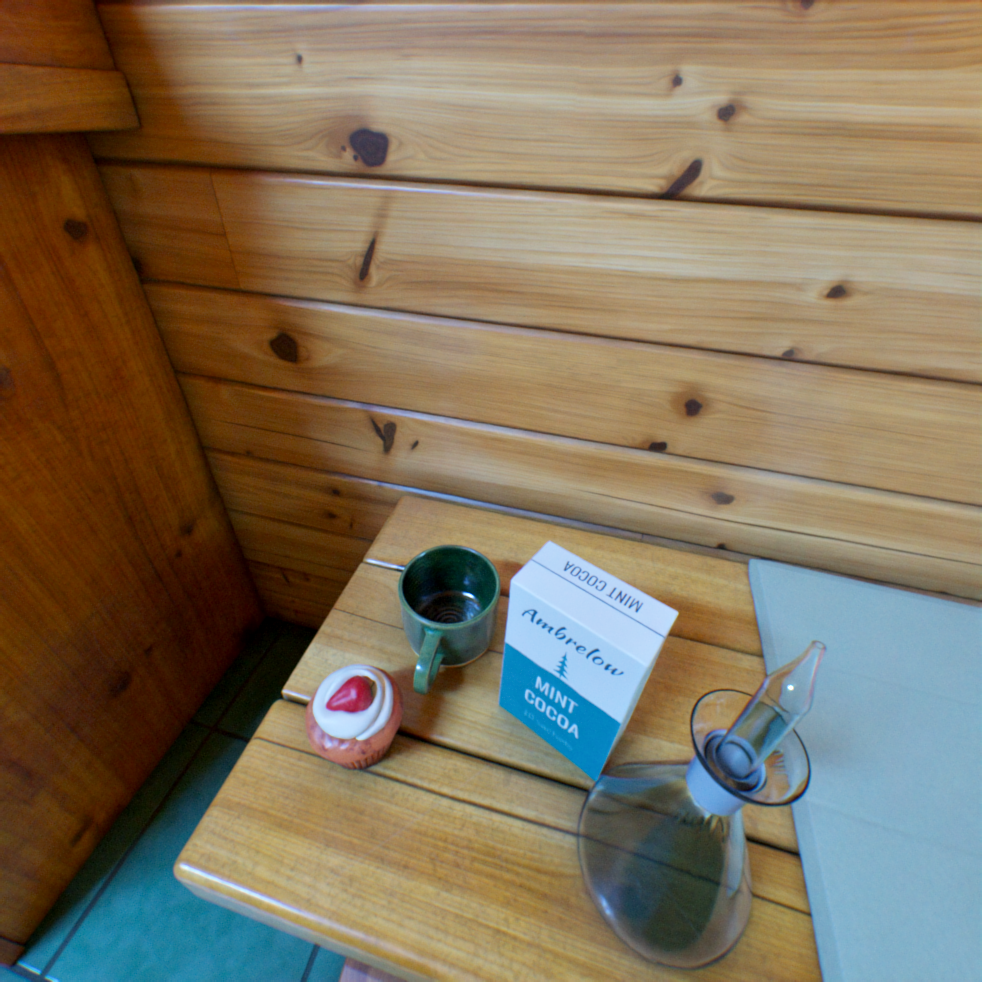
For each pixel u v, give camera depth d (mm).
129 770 741
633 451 576
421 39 401
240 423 718
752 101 370
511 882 336
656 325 483
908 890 335
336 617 503
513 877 338
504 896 330
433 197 468
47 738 604
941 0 319
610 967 304
